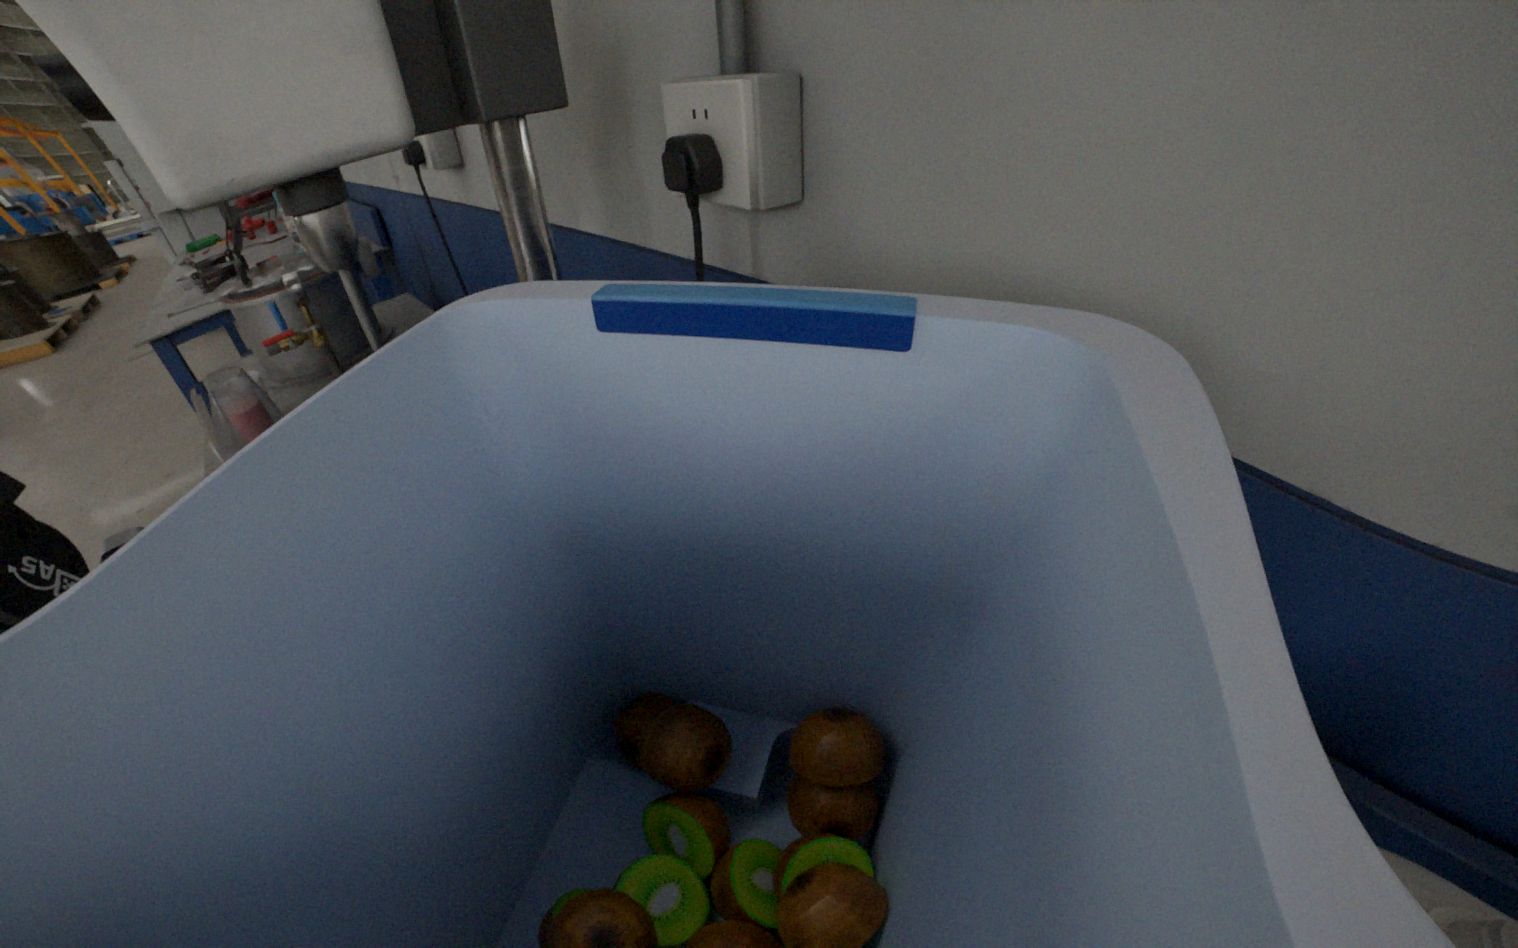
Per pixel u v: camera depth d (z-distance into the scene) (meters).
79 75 0.236
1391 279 0.174
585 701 0.384
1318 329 0.200
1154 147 0.215
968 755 0.201
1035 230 0.282
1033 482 0.197
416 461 0.223
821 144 0.354
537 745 0.331
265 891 0.161
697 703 0.396
